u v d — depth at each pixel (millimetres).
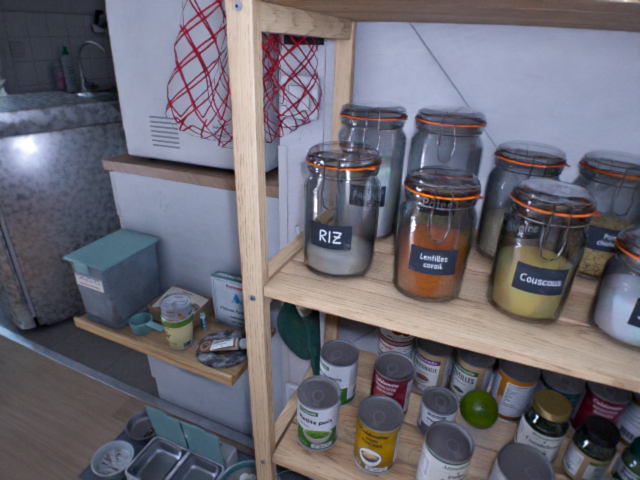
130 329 1066
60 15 2689
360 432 644
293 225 913
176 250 1126
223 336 1041
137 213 1130
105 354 1682
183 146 1009
